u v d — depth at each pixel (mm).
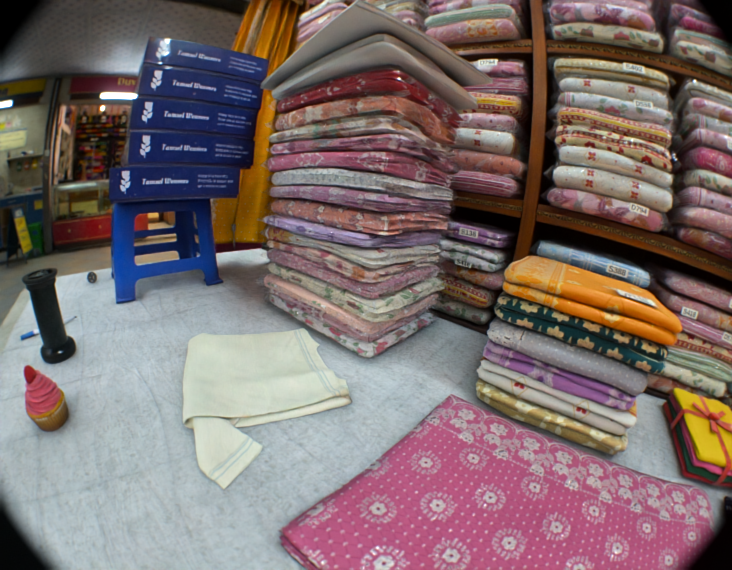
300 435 296
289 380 375
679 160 316
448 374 449
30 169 2283
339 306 488
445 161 483
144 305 532
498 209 576
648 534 109
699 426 195
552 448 262
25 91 1245
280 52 989
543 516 176
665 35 243
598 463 225
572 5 303
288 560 152
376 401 372
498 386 360
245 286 734
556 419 296
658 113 275
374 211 439
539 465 239
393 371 446
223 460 235
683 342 319
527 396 328
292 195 504
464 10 461
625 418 237
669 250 342
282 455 263
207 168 524
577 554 125
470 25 466
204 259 679
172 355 393
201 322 514
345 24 278
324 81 409
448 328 619
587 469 219
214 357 391
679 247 326
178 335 452
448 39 529
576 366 279
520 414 332
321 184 470
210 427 263
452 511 196
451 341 562
